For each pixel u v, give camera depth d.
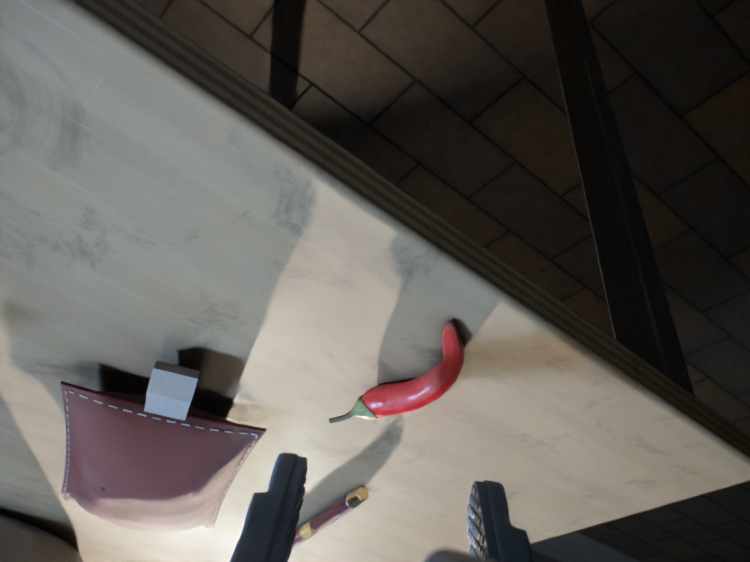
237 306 0.287
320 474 0.408
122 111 0.214
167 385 0.300
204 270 0.271
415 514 0.444
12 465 0.431
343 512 0.424
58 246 0.266
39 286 0.287
